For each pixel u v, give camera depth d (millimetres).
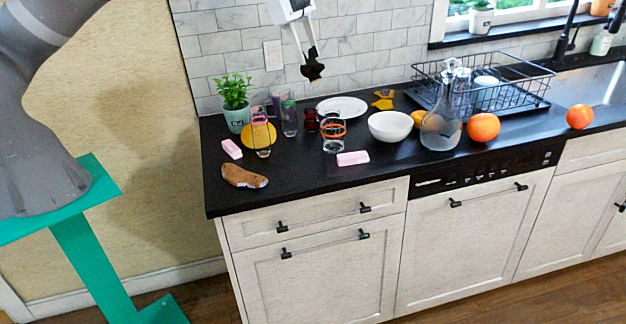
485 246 1510
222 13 1316
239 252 1150
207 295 1897
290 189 1062
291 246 1197
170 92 1425
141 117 1447
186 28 1311
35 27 846
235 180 1089
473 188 1283
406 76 1659
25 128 955
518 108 1381
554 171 1358
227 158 1222
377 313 1563
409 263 1421
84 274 1268
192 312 1819
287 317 1410
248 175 1111
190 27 1313
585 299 1747
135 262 1828
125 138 1475
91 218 1629
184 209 1735
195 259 1923
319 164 1159
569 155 1326
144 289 1921
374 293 1479
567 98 1834
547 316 1688
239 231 1102
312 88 1568
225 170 1141
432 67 1670
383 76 1628
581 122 1199
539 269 1719
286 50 1450
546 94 1783
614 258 1933
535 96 1436
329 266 1313
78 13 893
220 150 1268
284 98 1221
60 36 888
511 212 1431
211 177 1136
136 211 1671
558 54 1721
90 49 1273
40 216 1038
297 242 1195
